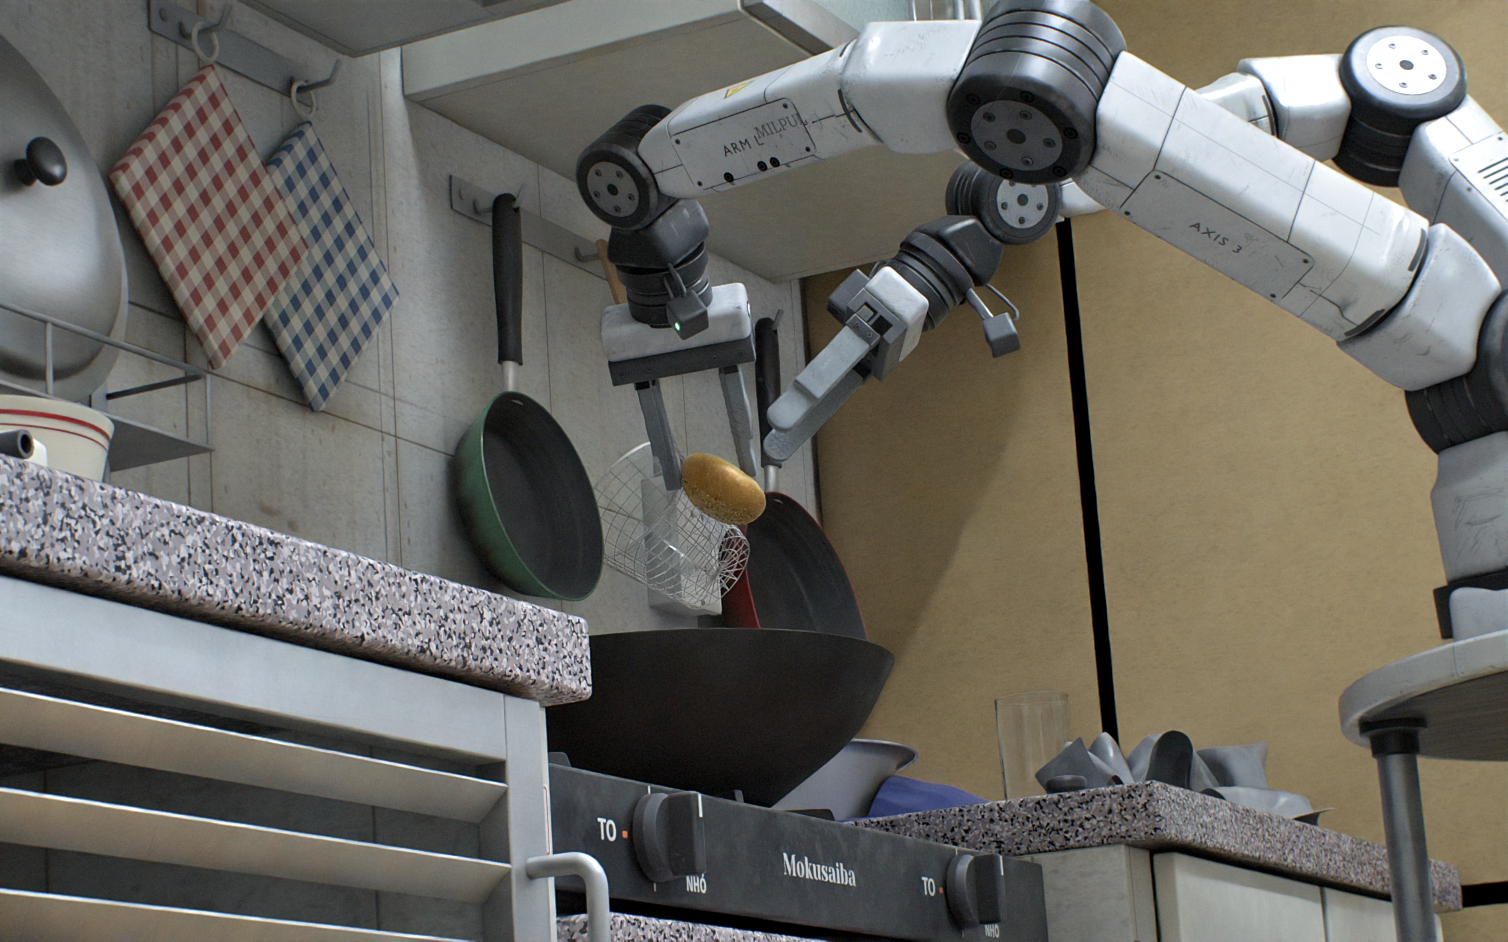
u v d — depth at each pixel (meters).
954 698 3.275
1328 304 2.269
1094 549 3.233
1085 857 2.333
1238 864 2.499
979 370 3.325
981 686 3.264
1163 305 3.245
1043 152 2.238
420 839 1.604
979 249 2.625
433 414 2.739
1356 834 3.063
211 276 2.428
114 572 1.307
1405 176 2.720
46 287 2.178
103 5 2.423
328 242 2.601
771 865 1.938
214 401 2.465
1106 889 2.322
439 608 1.517
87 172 2.277
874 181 3.071
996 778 3.239
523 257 2.917
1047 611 3.245
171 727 1.340
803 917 1.964
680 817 1.803
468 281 2.825
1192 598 3.178
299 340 2.539
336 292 2.598
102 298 2.247
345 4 2.600
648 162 2.424
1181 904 2.347
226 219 2.458
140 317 2.401
